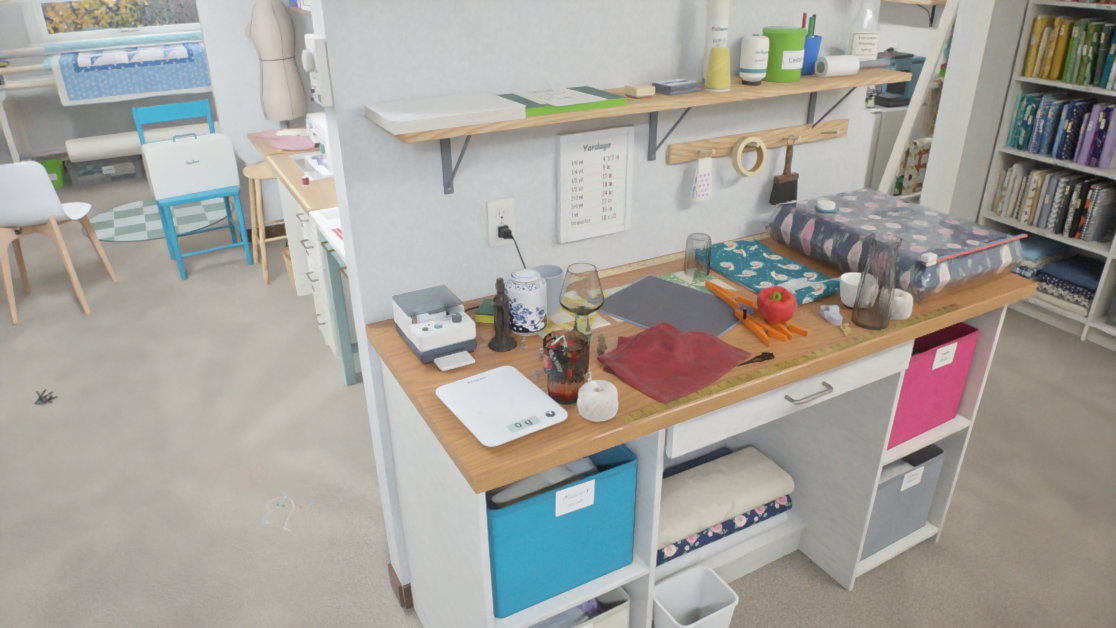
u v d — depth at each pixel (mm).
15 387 3170
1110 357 3304
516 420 1316
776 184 2089
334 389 3141
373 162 1561
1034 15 3339
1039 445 2731
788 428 2205
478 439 1273
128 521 2417
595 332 1647
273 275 4236
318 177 3415
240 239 4766
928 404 1990
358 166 1549
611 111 1559
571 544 1505
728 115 1971
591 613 1766
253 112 4437
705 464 2198
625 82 1780
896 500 2118
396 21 1471
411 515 1823
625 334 1637
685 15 1787
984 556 2239
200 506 2484
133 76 5501
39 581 2179
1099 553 2235
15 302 3952
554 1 1613
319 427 2893
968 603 2078
